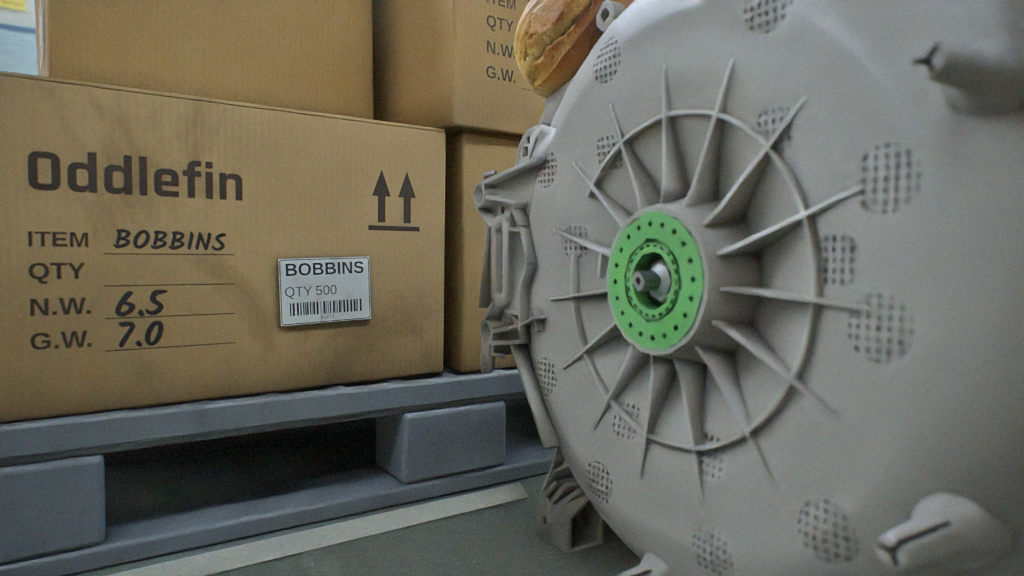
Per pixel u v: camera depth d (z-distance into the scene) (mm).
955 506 318
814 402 378
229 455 952
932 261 321
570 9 614
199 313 656
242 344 681
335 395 717
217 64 782
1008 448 308
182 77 760
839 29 361
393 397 754
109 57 718
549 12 622
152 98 624
